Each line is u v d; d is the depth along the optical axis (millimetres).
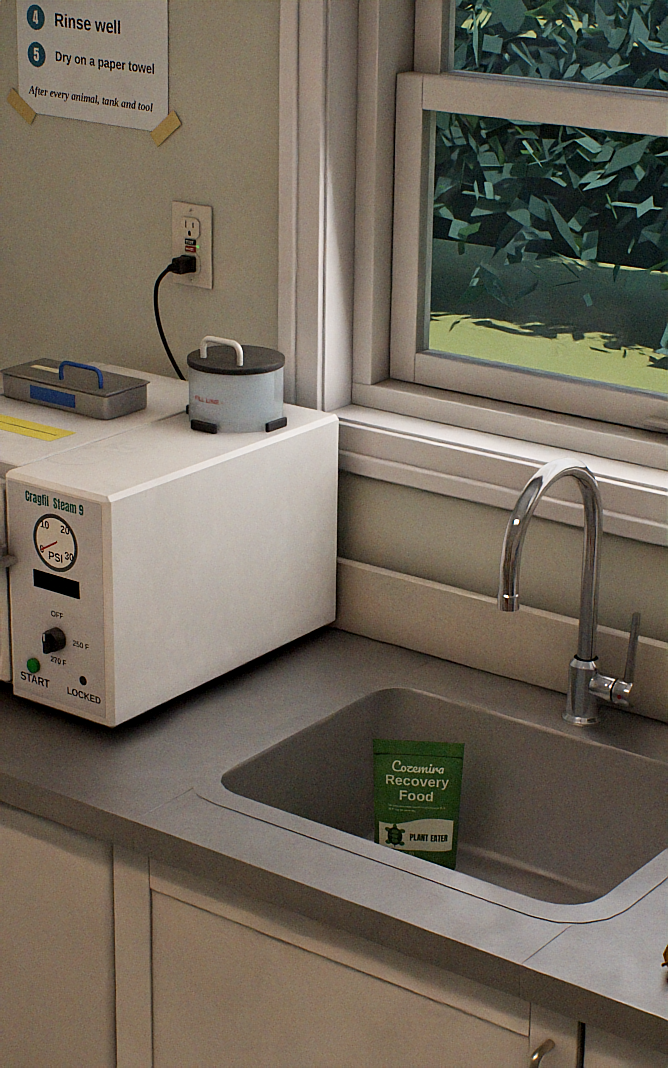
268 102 2882
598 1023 2120
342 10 2806
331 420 2873
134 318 3125
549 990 2146
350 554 2997
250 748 2623
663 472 2727
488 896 2285
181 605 2691
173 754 2609
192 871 2407
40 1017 2686
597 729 2695
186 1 2921
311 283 2903
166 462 2672
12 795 2557
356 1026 2357
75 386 2857
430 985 2272
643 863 2645
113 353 3167
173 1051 2546
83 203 3127
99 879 2556
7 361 3303
